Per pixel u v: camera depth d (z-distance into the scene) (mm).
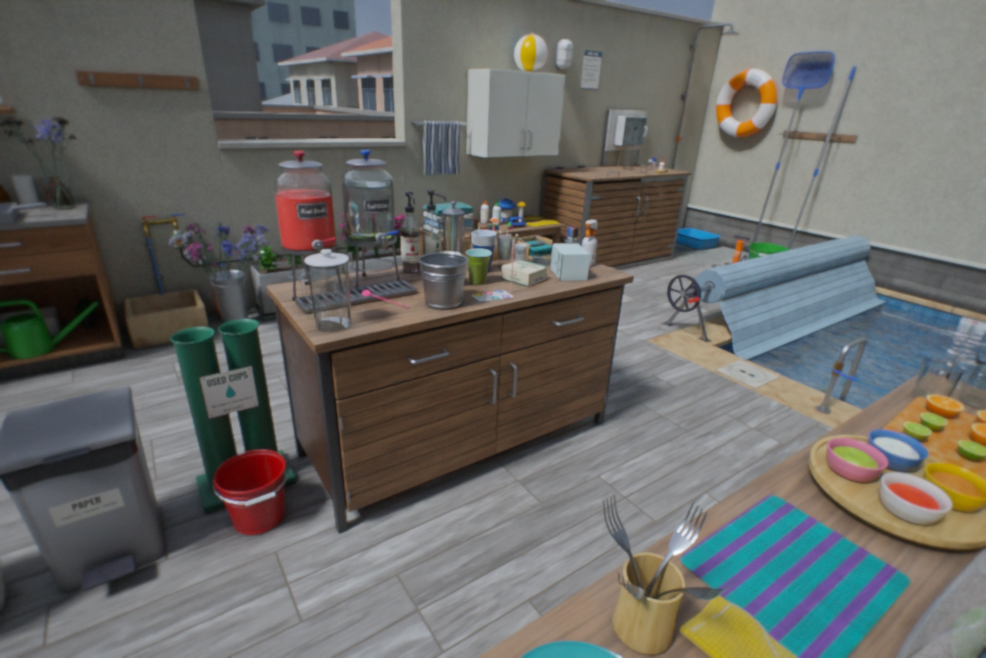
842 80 4468
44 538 1432
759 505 870
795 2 4641
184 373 1687
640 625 611
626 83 4776
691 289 3342
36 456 1341
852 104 4444
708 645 627
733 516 847
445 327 1694
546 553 1735
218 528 1780
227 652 1389
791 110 4852
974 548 803
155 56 2811
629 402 2640
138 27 2729
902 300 4431
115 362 2821
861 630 666
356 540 1755
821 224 4840
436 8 3561
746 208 5402
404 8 3443
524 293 1883
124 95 2797
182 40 2851
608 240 4881
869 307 4340
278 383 2680
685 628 648
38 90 2603
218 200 3236
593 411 2346
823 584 729
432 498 1953
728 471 2166
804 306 3889
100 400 1586
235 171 3231
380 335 1544
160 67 2840
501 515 1886
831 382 2570
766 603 697
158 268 3187
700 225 5916
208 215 3235
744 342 3462
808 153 4807
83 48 2639
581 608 682
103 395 1612
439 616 1509
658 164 5432
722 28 5224
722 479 2117
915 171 4184
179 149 3025
